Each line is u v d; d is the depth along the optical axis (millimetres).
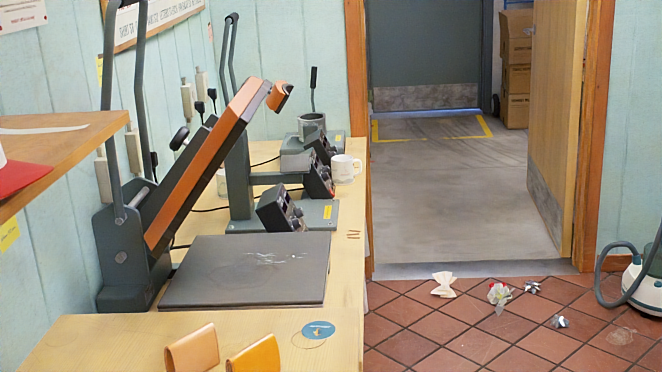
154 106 2216
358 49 3010
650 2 2900
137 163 1966
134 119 2029
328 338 1363
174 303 1566
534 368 2649
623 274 3073
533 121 4100
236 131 1414
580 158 3198
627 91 3032
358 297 1788
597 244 3288
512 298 3145
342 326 1401
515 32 5339
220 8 2995
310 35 3016
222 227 2268
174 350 1214
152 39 2220
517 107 5562
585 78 3076
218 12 3001
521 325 2933
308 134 2779
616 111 3065
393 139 5577
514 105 5557
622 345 2756
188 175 1483
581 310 3016
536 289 3168
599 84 3012
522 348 2779
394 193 4456
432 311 3083
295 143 2852
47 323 1460
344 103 3112
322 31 3007
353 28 2980
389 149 5335
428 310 3090
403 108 6309
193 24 2732
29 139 1124
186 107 2535
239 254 1786
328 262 1742
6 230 1311
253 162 2891
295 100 3118
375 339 2898
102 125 1182
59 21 1568
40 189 938
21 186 842
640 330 2846
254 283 1633
